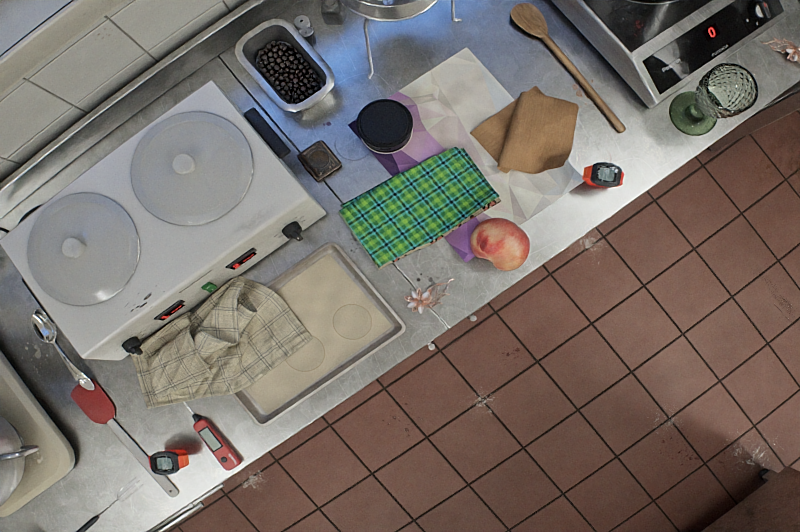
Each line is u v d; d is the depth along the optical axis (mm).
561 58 1147
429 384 2041
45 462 1092
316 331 1143
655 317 2047
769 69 1159
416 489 2033
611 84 1158
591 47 1160
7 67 826
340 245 1150
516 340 2045
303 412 1143
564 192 1150
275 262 1149
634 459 2035
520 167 1134
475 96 1154
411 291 1148
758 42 1161
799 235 2054
